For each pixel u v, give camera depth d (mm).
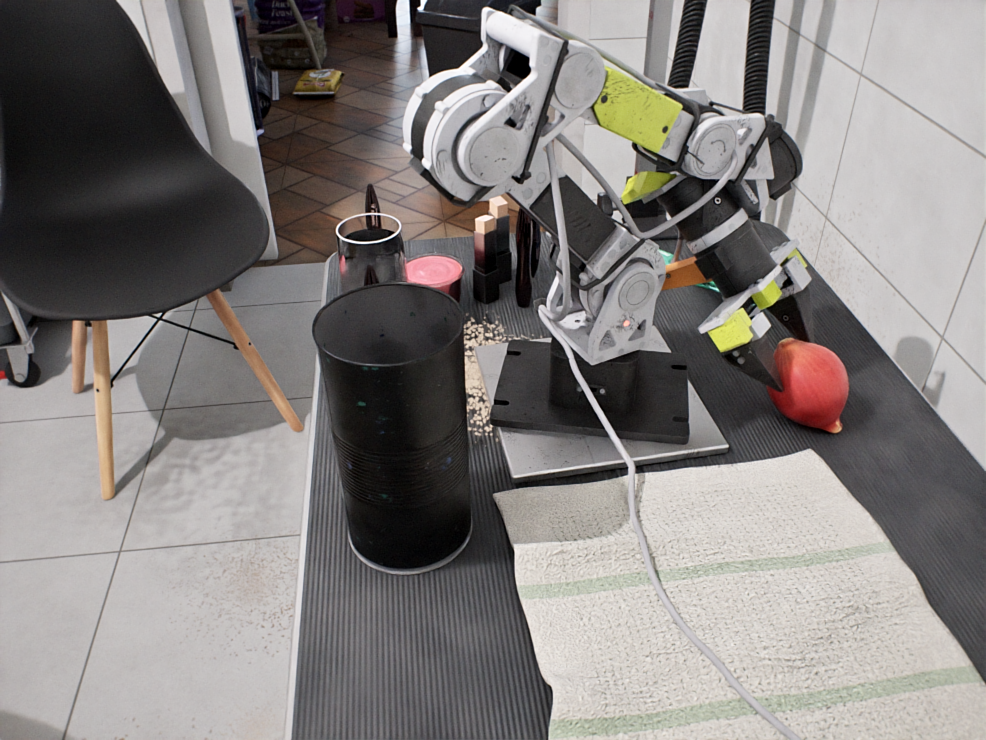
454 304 571
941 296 911
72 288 1354
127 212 1612
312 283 2187
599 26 1862
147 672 1260
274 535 1483
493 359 837
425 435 555
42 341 1982
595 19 1852
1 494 1568
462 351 557
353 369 518
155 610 1353
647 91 594
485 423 774
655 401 767
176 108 1585
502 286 971
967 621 592
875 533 654
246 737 1176
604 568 627
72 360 1751
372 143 2969
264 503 1547
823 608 585
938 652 566
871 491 699
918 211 940
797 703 539
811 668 557
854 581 613
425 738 526
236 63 1947
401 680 560
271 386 1645
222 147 2063
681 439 729
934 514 677
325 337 574
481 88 544
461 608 607
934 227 913
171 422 1736
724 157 653
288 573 1414
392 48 3933
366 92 3420
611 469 723
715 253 703
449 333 595
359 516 609
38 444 1683
